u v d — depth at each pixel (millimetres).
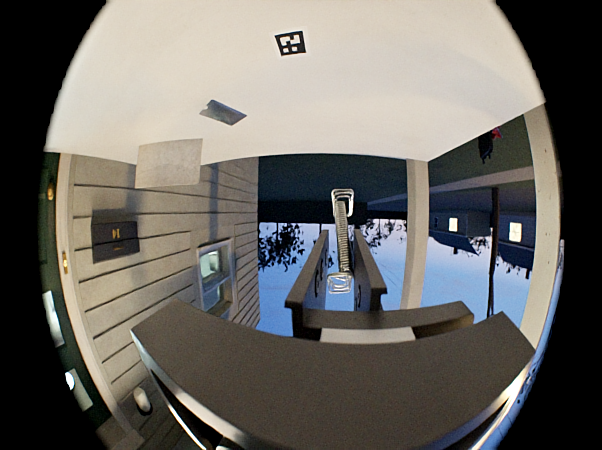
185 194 1042
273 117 320
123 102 130
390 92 209
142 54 82
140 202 633
